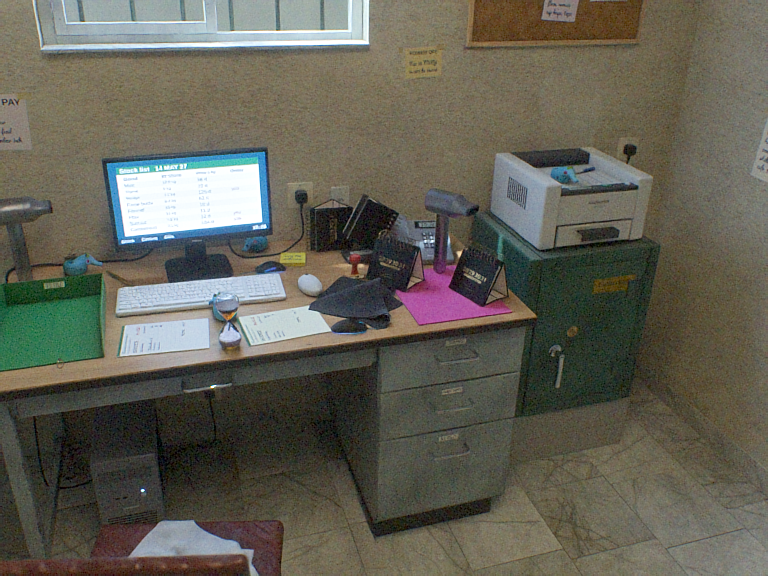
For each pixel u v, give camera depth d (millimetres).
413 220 2309
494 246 2334
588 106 2456
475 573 2062
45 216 2067
